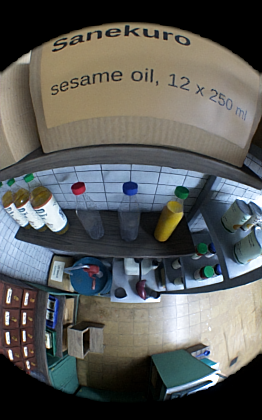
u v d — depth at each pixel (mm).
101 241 391
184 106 66
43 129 79
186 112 71
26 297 396
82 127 86
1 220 466
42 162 104
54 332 483
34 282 738
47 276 979
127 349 685
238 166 108
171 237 409
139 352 648
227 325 670
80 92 55
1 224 465
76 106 66
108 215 473
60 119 74
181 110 70
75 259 1304
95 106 70
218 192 387
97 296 1192
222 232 306
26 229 395
